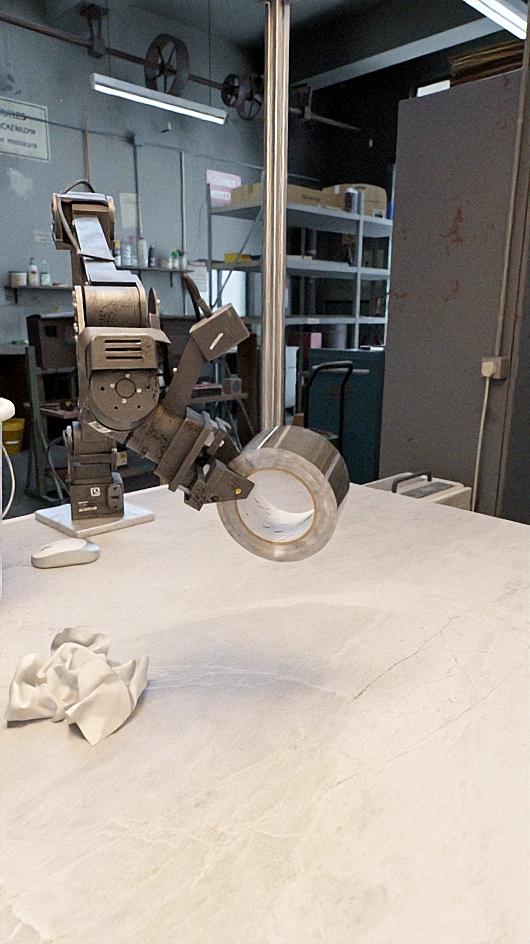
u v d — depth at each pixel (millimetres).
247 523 624
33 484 4207
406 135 2117
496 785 544
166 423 595
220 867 461
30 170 5161
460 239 2042
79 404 1133
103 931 413
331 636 793
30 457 3847
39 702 625
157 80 5787
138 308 598
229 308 558
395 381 2310
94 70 5372
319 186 7456
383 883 449
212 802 523
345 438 3100
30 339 3694
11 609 860
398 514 1279
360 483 3079
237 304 7094
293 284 7439
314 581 956
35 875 454
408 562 1031
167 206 6099
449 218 2057
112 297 593
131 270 5958
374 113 6961
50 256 5404
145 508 1307
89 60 5328
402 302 2234
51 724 620
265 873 457
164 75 5294
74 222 843
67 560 1000
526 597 906
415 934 413
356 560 1038
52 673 643
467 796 531
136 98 4745
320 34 5949
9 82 4931
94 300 587
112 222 911
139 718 630
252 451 587
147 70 5408
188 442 584
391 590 926
